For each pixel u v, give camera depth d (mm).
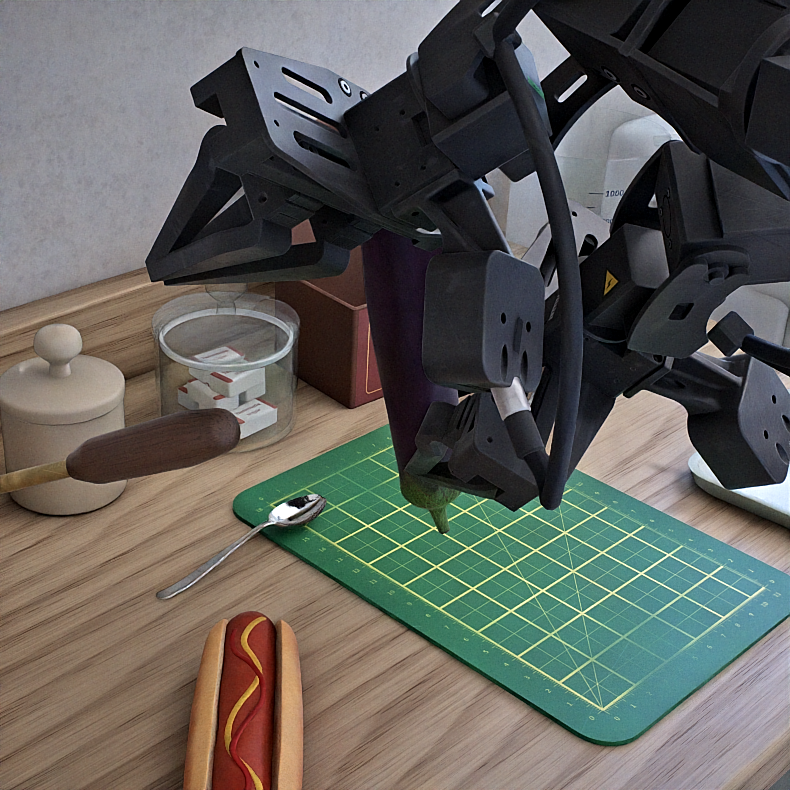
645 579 731
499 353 489
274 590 711
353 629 687
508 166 516
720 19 437
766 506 781
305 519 760
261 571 725
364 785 594
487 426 569
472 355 481
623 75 473
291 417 868
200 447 579
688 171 516
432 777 600
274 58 503
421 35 1025
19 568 717
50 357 735
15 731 612
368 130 526
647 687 655
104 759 600
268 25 916
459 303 486
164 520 762
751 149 423
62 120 829
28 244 844
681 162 517
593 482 813
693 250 508
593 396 602
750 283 534
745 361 600
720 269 512
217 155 483
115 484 769
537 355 515
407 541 751
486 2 492
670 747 624
